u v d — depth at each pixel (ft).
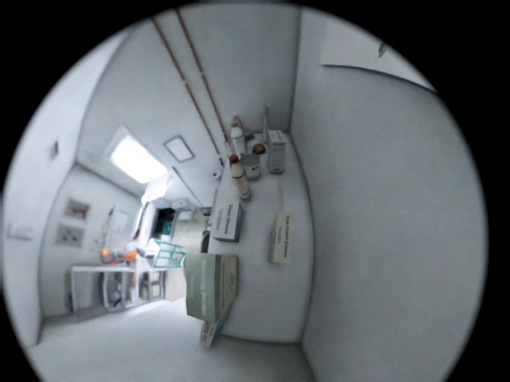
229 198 1.756
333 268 0.840
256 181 1.723
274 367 0.720
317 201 1.215
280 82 0.657
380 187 0.284
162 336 0.943
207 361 0.763
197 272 0.803
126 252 2.924
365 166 0.348
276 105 1.191
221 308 0.863
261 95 1.006
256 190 1.687
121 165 2.327
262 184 1.689
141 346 0.613
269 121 1.317
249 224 1.601
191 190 5.211
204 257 0.813
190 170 3.658
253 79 0.670
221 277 0.904
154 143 1.970
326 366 0.427
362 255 0.480
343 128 0.383
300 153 1.528
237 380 0.554
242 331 1.320
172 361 0.614
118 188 3.510
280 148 1.120
